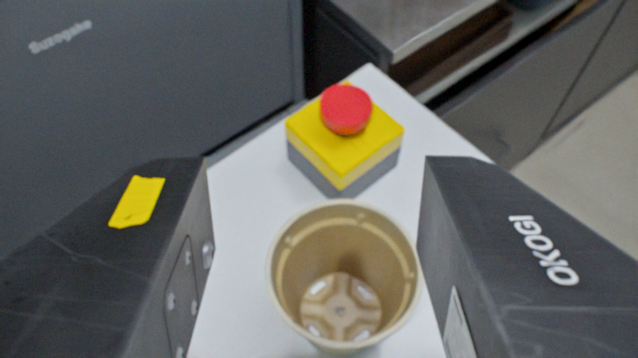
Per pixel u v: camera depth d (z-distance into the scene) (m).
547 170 1.547
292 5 0.594
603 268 0.081
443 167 0.110
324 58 0.740
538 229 0.089
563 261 0.082
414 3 0.633
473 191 0.101
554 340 0.068
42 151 0.508
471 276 0.081
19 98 0.453
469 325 0.082
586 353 0.066
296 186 0.443
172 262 0.088
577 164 1.559
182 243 0.095
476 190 0.102
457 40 0.868
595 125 1.637
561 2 0.976
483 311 0.075
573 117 1.654
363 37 0.622
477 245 0.086
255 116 0.693
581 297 0.075
